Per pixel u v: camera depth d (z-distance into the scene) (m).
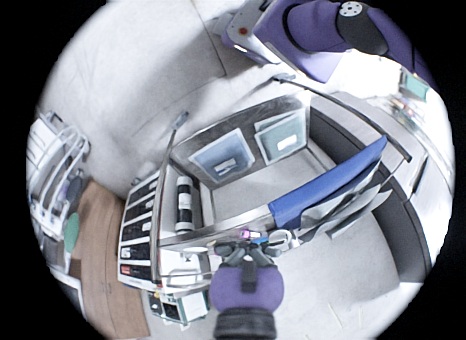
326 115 0.664
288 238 0.282
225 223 0.230
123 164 0.847
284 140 0.583
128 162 0.857
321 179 0.205
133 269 0.403
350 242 0.407
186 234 0.239
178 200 0.722
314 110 0.763
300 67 0.243
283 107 0.513
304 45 0.170
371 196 0.231
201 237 0.228
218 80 0.665
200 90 0.682
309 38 0.134
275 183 0.788
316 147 0.837
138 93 0.533
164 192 0.694
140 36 0.262
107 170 0.803
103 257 0.501
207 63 0.562
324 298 0.289
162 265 0.402
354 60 0.569
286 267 0.473
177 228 0.587
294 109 0.532
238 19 0.263
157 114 0.694
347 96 0.726
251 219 0.219
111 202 0.921
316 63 0.226
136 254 0.466
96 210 0.674
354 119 0.555
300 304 0.317
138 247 0.494
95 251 0.448
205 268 0.676
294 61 0.227
